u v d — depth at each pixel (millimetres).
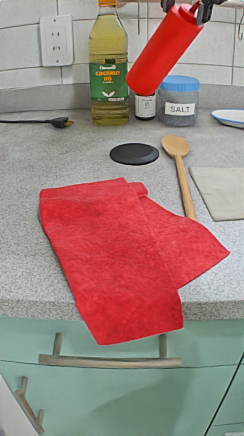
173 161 566
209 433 638
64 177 527
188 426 607
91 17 693
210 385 501
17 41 722
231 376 486
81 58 750
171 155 567
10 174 541
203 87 770
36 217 443
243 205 453
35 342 439
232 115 744
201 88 771
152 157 565
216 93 777
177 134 662
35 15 686
